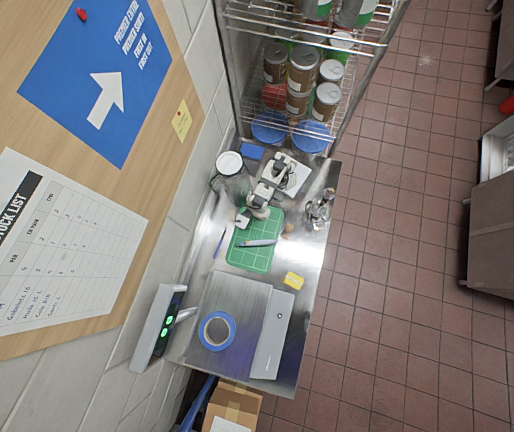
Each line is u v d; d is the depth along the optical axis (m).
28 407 0.386
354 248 1.774
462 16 2.358
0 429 0.358
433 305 1.666
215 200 0.956
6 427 0.363
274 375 0.763
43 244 0.316
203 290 0.876
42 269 0.324
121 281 0.498
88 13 0.302
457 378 1.551
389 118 2.072
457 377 1.553
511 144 1.870
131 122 0.411
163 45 0.443
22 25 0.247
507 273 1.325
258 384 0.795
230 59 0.736
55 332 0.373
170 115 0.520
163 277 0.724
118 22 0.344
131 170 0.442
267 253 0.907
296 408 1.509
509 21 2.027
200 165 0.785
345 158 1.972
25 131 0.266
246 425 0.886
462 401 1.520
